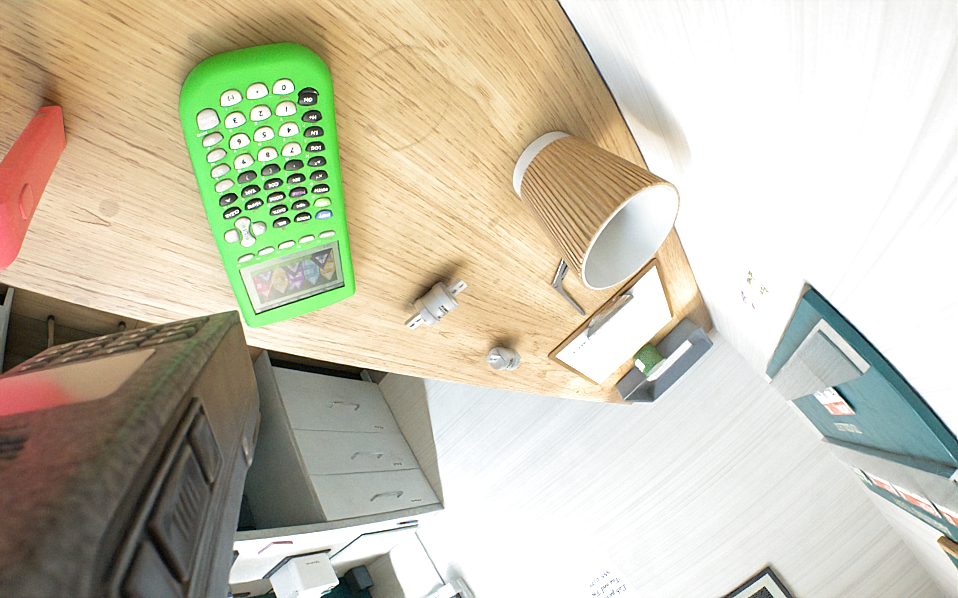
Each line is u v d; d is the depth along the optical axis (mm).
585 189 293
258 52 179
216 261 262
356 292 357
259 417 106
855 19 93
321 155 235
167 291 252
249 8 172
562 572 1280
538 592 1299
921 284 163
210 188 208
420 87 260
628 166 298
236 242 241
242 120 193
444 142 301
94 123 160
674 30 192
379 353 433
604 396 1042
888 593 734
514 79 292
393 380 1891
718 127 247
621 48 261
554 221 315
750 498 1049
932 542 467
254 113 195
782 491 1005
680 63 218
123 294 232
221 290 279
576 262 304
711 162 305
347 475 1362
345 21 205
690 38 187
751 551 1000
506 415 1552
